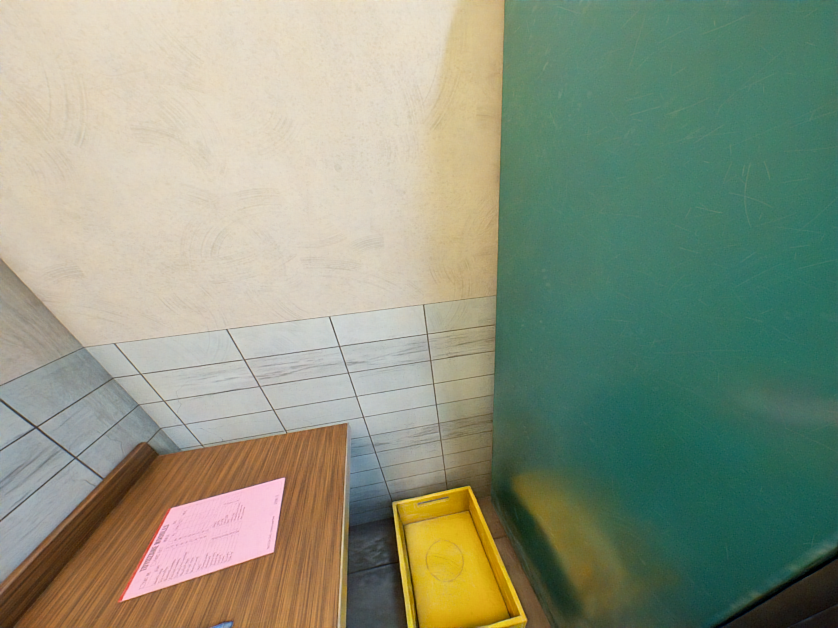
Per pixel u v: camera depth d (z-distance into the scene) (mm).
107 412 535
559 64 299
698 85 192
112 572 399
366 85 404
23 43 330
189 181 424
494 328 670
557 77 306
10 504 382
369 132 433
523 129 381
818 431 173
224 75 373
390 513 1013
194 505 485
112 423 540
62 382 474
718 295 207
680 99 203
